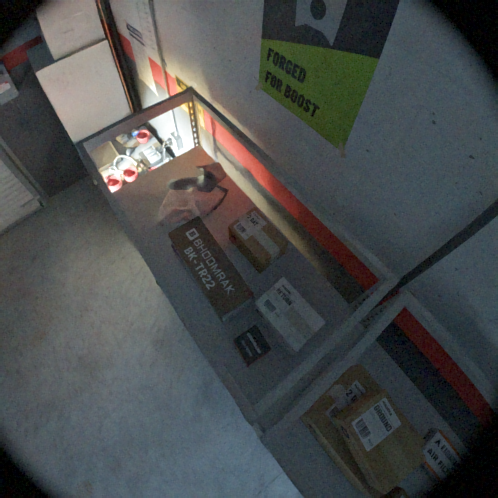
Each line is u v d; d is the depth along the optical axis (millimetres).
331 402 815
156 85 1819
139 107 2394
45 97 2411
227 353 1036
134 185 1416
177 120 1851
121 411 2182
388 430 681
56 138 2781
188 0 1001
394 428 683
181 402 2231
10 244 2919
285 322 982
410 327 973
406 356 1084
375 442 668
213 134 1505
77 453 2007
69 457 1985
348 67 644
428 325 785
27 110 2374
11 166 2523
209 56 1117
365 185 817
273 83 902
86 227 3027
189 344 2455
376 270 869
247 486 1942
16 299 2616
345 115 737
